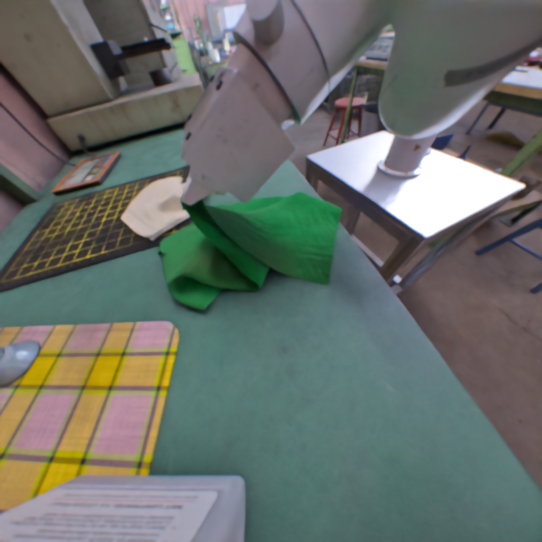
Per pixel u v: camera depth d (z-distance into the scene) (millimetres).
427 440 127
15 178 404
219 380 167
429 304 942
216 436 143
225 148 122
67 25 432
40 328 219
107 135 593
